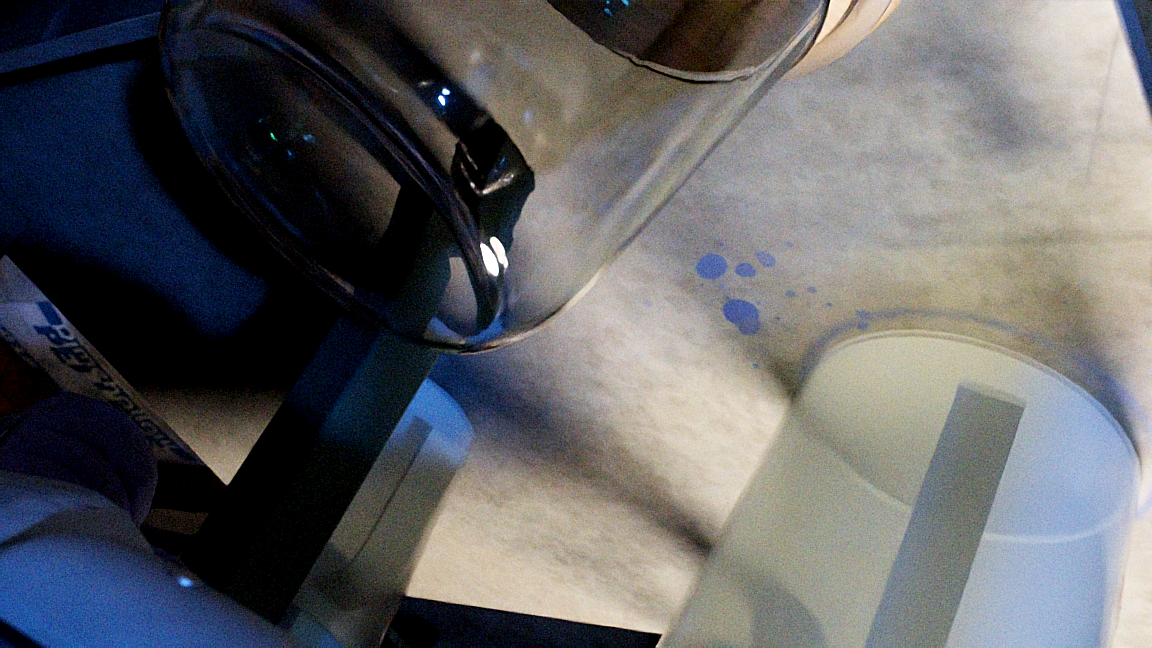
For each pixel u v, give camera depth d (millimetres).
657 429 631
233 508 454
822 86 448
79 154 657
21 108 648
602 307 580
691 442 627
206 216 652
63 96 626
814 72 445
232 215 642
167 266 700
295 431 466
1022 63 411
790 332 544
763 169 485
